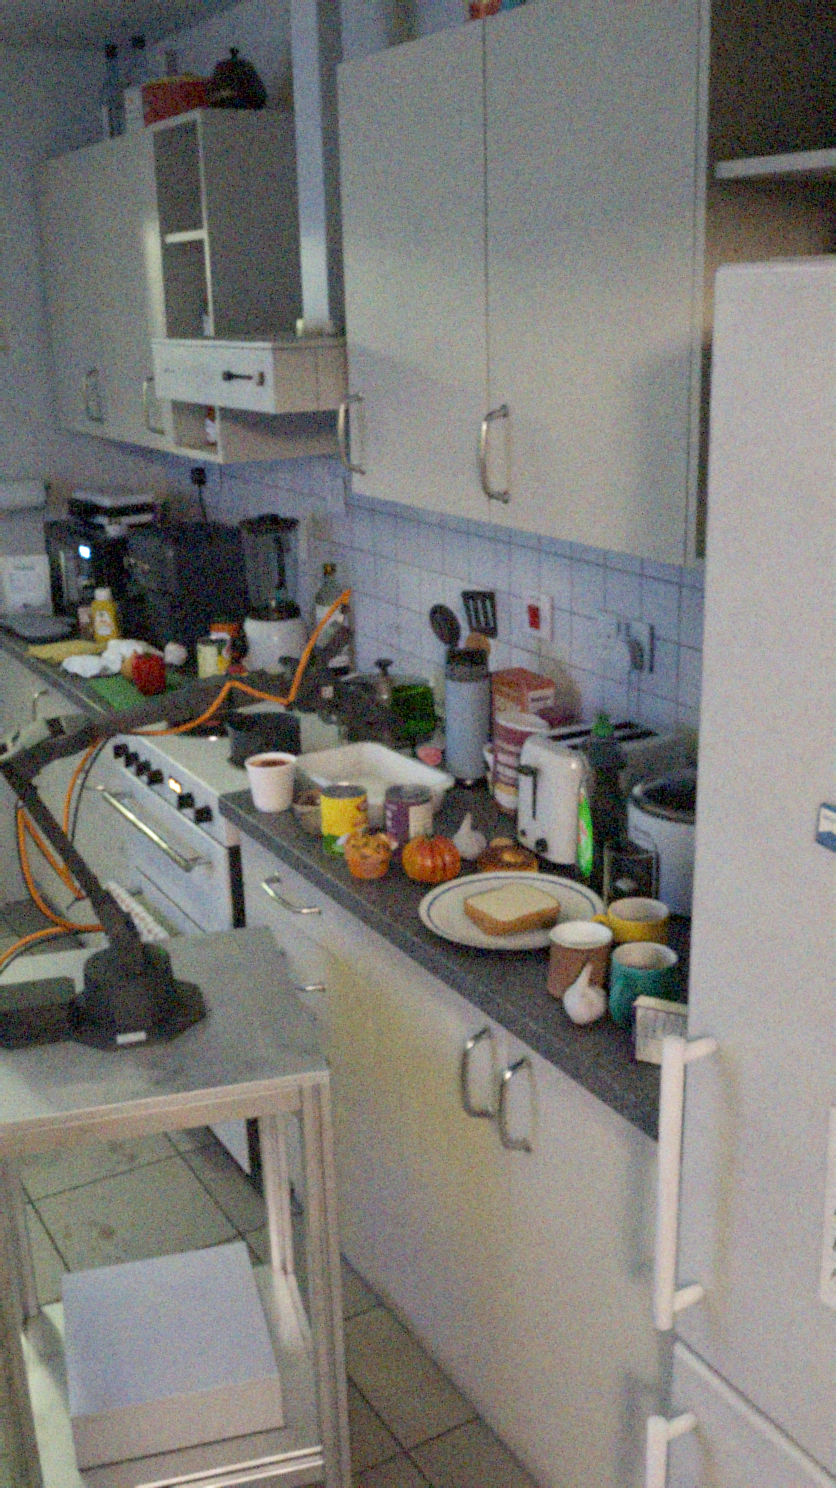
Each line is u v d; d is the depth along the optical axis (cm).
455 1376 238.0
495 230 203.1
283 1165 240.6
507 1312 202.9
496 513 216.2
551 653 265.3
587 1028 173.4
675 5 163.6
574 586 255.2
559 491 201.1
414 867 214.6
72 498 394.5
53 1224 284.3
